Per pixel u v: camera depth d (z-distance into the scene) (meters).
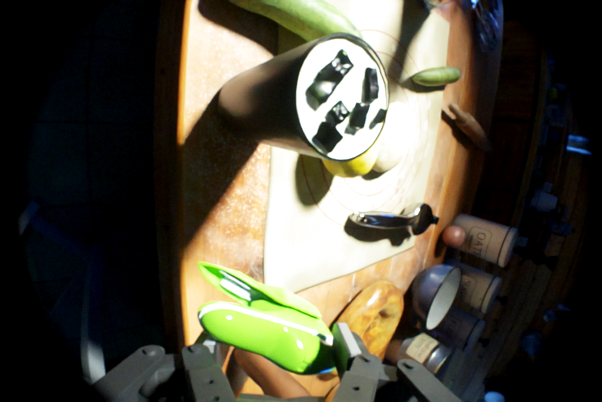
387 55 0.372
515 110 1.507
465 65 0.544
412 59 0.413
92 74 0.781
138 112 0.910
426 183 0.547
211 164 0.256
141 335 1.116
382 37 0.357
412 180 0.505
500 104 1.578
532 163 1.447
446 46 0.472
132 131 0.914
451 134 0.572
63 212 0.826
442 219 0.660
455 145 0.600
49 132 0.739
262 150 0.288
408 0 0.372
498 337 2.085
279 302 0.162
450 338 0.672
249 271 0.319
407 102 0.431
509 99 1.529
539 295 1.825
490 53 0.627
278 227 0.328
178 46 0.219
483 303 0.639
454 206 0.693
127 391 0.072
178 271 0.268
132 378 0.078
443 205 0.641
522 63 1.428
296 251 0.359
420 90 0.446
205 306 0.117
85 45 0.735
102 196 0.902
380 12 0.342
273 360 0.131
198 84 0.229
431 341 0.624
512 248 0.607
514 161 1.543
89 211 0.884
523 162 1.515
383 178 0.443
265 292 0.170
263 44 0.256
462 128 0.559
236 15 0.231
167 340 0.958
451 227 0.651
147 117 0.934
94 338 0.490
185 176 0.243
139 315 1.092
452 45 0.488
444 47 0.468
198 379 0.079
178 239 0.257
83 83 0.770
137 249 1.028
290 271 0.362
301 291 0.387
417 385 0.091
